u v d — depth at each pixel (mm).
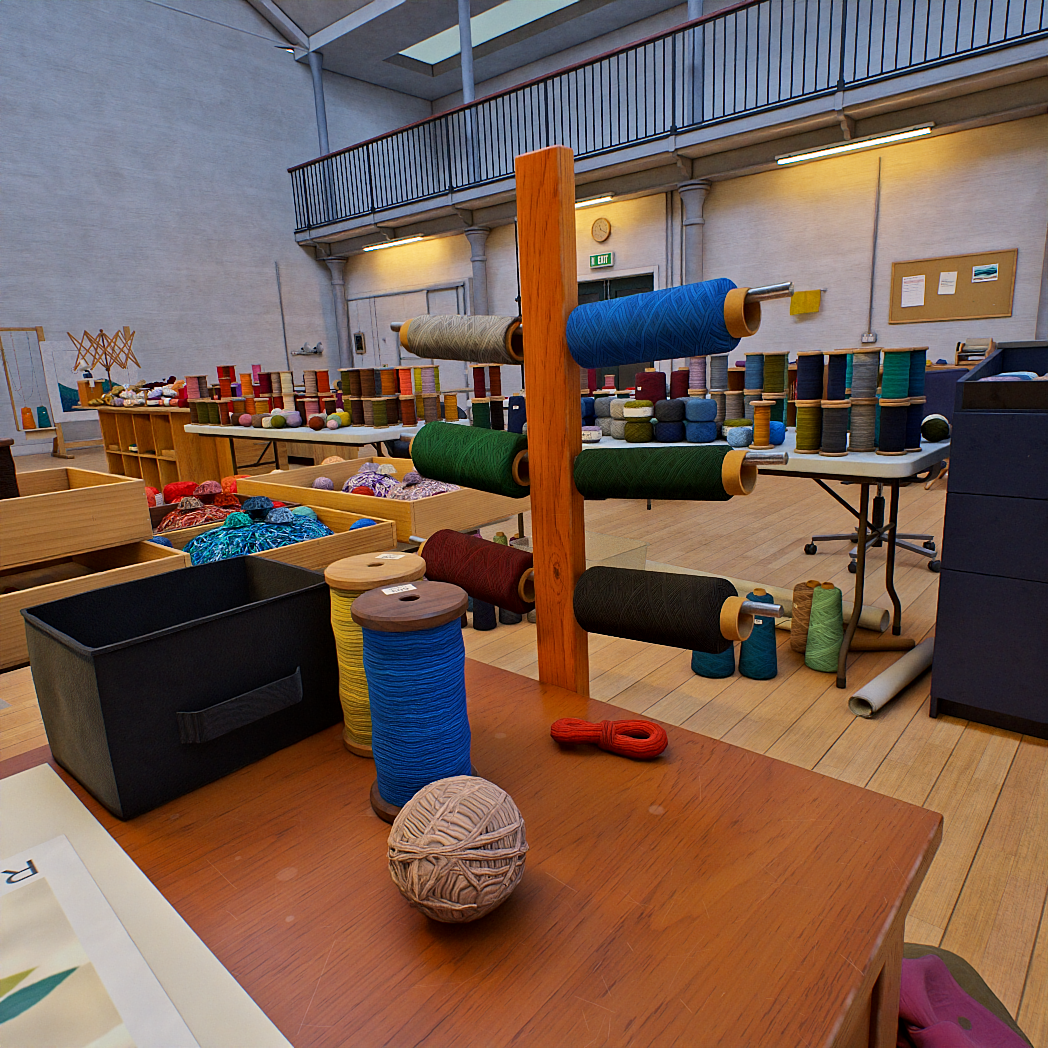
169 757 532
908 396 2122
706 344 525
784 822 484
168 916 425
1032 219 6869
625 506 5165
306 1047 341
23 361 10326
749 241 8622
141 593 651
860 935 390
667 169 8762
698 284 526
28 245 10223
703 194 8605
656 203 9295
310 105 13153
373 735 509
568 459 637
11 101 9909
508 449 666
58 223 10460
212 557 1176
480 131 14478
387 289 12803
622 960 381
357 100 13858
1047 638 1870
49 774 583
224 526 1232
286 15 12169
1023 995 1218
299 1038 346
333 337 14028
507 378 11520
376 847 478
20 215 10117
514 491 680
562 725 583
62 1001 370
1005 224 7008
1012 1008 1196
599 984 367
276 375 4803
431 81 14094
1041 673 1894
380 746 500
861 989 363
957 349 7064
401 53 13273
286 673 596
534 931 403
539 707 657
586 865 452
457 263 11733
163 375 11760
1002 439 1848
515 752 584
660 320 535
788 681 2377
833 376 2102
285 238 13070
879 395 2242
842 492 5294
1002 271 7085
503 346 646
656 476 569
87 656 492
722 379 2957
